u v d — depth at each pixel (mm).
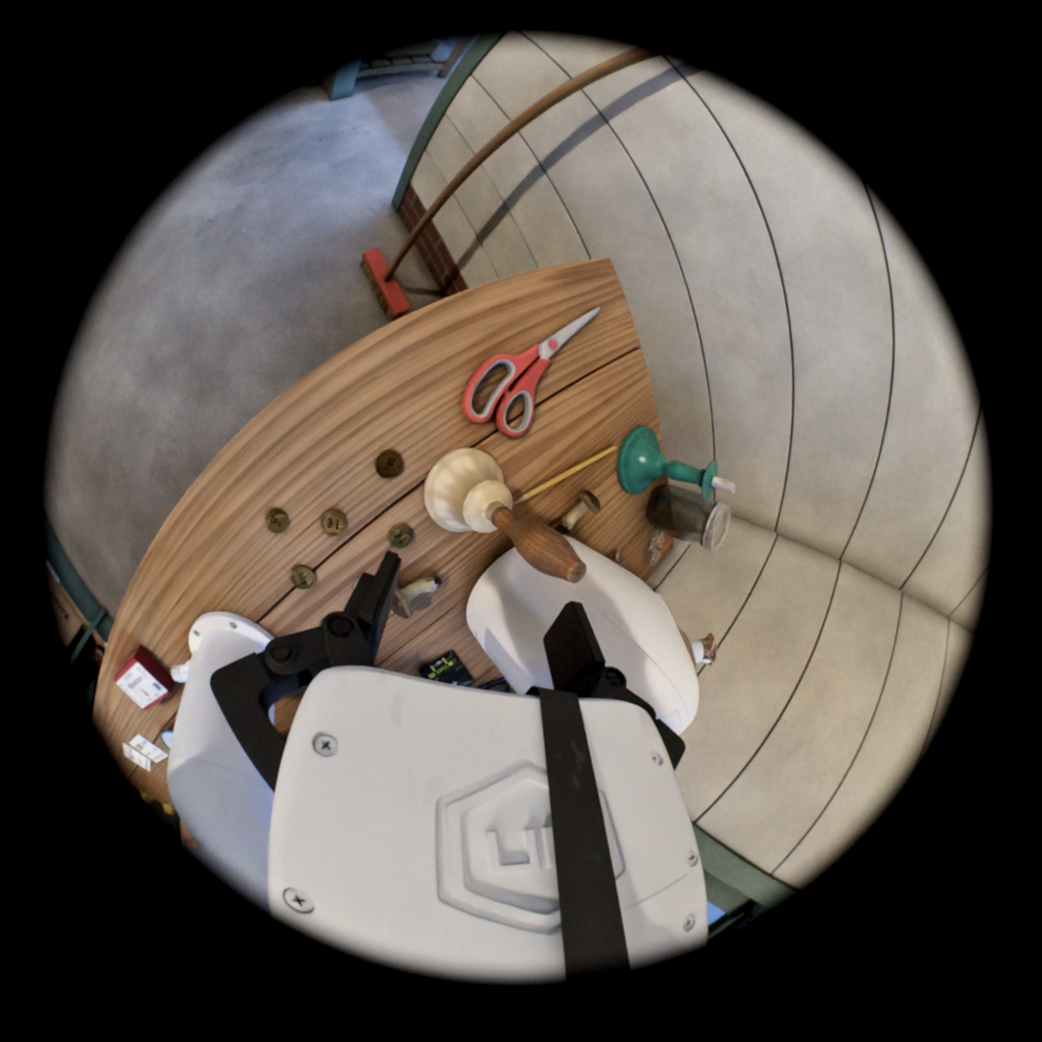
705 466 550
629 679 168
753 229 164
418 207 582
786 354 259
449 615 308
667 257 308
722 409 431
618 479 388
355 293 744
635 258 352
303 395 171
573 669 108
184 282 293
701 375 425
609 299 287
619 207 285
